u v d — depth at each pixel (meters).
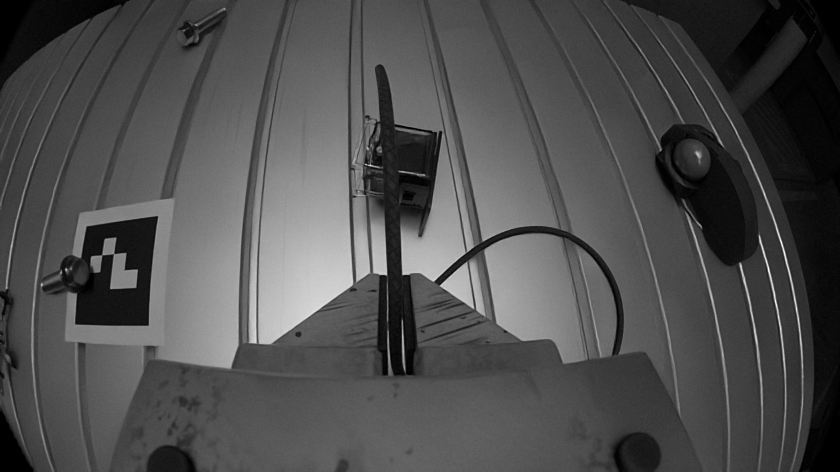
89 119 0.195
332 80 0.231
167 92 0.213
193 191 0.187
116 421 0.128
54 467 0.095
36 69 0.213
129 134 0.195
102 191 0.180
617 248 0.210
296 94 0.223
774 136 1.681
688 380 0.181
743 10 0.600
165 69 0.222
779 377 0.189
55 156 0.179
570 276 0.211
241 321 0.165
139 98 0.219
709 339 0.194
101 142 0.190
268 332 0.164
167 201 0.181
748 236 0.193
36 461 0.081
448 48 0.260
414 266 0.188
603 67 0.286
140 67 0.221
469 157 0.220
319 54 0.241
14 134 0.177
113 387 0.135
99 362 0.138
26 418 0.097
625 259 0.208
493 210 0.208
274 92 0.237
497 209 0.208
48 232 0.161
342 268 0.183
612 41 0.312
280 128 0.211
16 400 0.098
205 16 0.231
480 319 0.078
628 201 0.231
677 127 0.235
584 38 0.302
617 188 0.230
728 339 0.196
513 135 0.233
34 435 0.095
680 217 0.231
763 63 0.733
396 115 0.225
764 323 0.207
